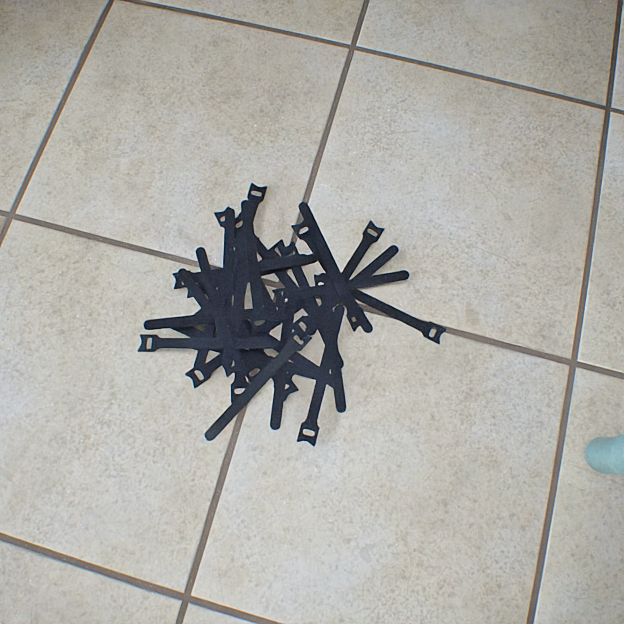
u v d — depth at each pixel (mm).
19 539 526
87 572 517
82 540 525
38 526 528
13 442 549
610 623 501
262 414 556
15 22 688
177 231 609
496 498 533
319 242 577
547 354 572
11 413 557
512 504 531
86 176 628
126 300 588
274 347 548
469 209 614
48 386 564
